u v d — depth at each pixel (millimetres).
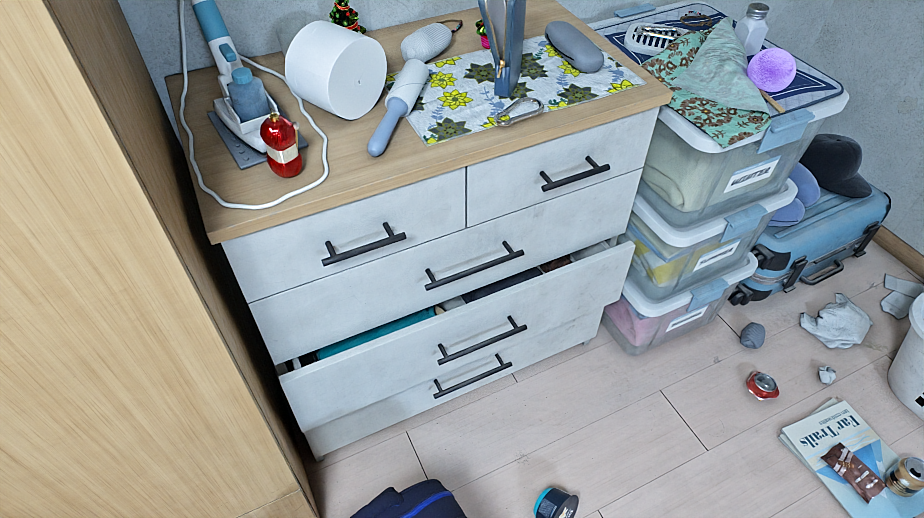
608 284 1366
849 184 1746
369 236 978
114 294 648
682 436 1492
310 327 1066
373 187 897
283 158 860
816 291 1803
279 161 865
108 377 726
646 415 1530
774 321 1728
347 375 1147
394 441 1482
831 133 1967
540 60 1125
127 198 580
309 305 1025
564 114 1010
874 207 1728
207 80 1079
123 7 995
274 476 1060
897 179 1819
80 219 573
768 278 1670
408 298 1136
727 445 1476
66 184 544
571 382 1594
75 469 812
